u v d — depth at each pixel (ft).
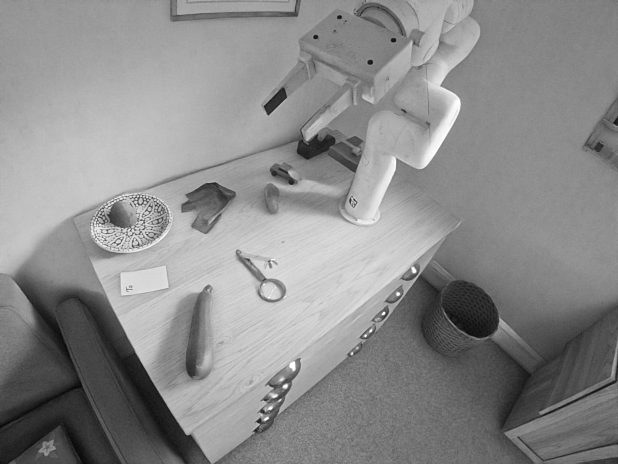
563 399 3.327
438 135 2.308
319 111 1.075
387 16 1.108
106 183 2.561
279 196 3.096
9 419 2.393
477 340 4.721
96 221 2.358
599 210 3.667
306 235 2.819
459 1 1.664
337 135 4.123
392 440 4.236
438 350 5.320
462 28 2.122
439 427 4.456
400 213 3.284
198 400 1.754
